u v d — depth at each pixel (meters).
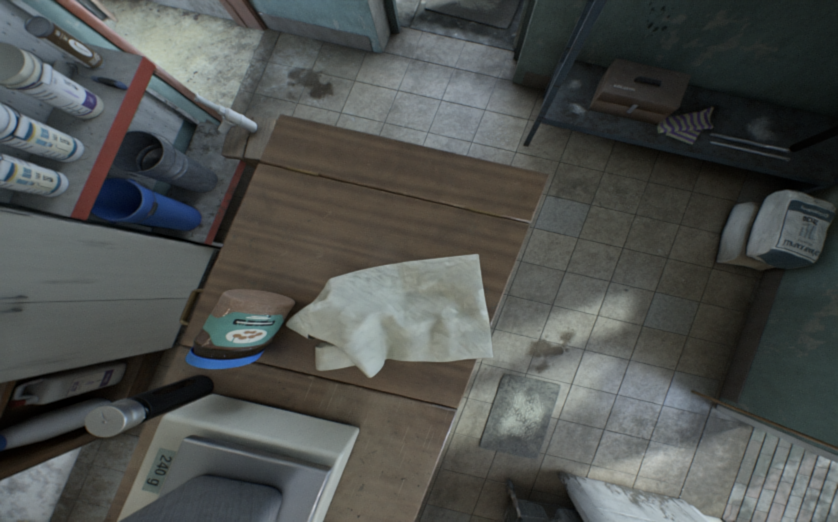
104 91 0.813
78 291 0.860
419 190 0.398
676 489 1.280
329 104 1.345
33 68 0.668
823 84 1.031
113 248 0.904
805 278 1.154
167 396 0.326
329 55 1.355
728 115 1.120
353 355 0.312
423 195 0.398
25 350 0.797
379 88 1.349
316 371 0.388
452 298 0.385
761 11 0.858
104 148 0.810
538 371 1.298
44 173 0.754
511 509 1.152
